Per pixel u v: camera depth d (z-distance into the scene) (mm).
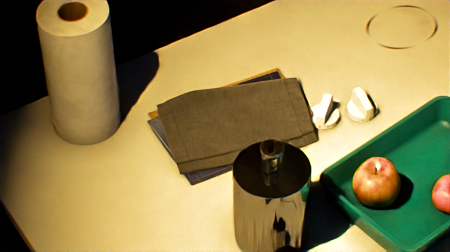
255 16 2239
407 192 1941
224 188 1960
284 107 2055
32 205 1944
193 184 1965
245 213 1803
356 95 2051
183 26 3349
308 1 2265
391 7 2249
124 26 3355
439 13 2236
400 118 2057
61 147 2028
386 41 2187
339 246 1876
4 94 3186
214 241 1888
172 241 1890
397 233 1885
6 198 1955
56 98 1973
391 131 1971
